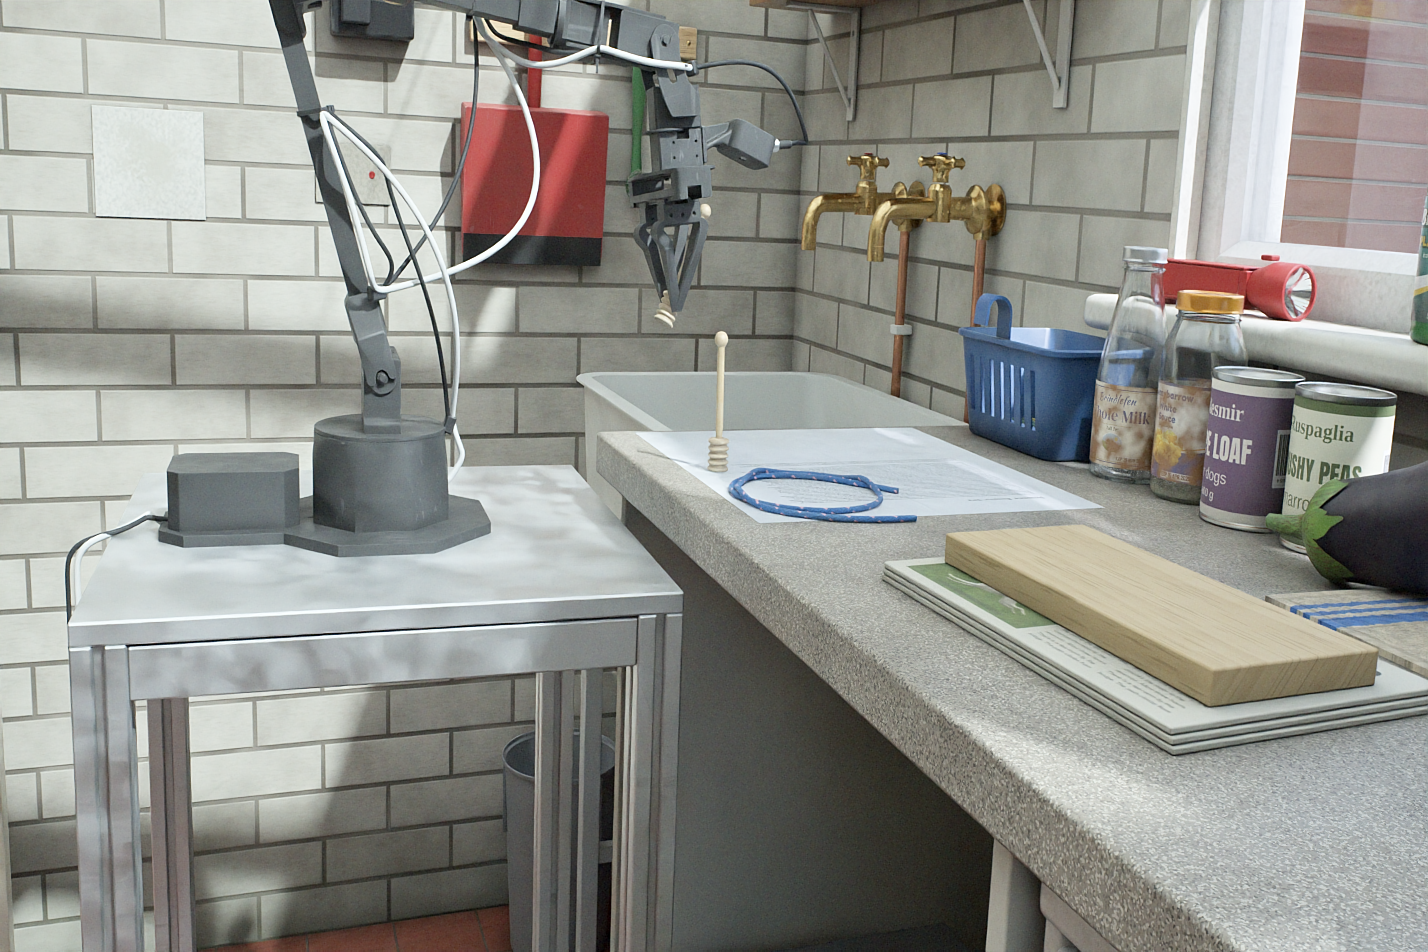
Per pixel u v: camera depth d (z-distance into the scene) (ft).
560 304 7.320
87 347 6.521
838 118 7.182
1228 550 3.347
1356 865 1.762
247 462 3.862
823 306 7.421
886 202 5.479
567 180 7.053
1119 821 1.851
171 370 6.674
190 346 6.686
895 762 5.038
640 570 3.701
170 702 4.557
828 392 6.841
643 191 4.268
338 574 3.522
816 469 4.040
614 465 4.240
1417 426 3.630
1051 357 4.251
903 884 5.147
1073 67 5.118
